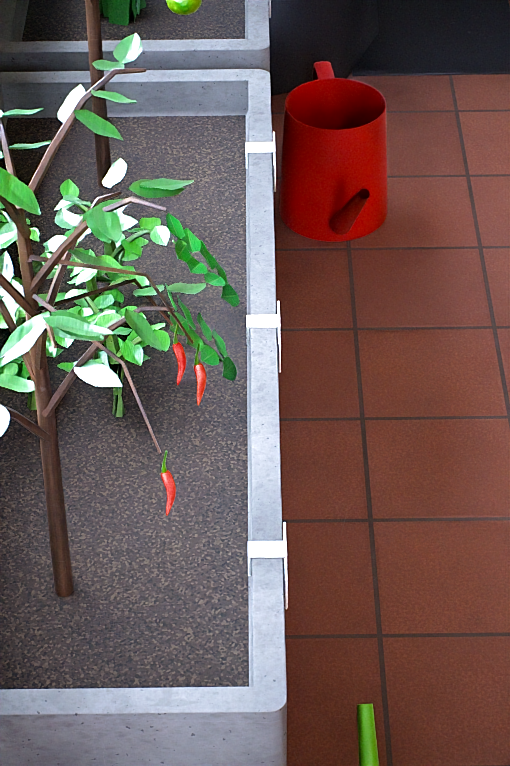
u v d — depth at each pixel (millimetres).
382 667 2184
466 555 2326
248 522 1417
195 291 1222
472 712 2129
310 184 2802
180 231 1565
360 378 2599
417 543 2343
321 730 2111
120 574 1376
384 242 2853
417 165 3020
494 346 2651
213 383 1547
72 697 1233
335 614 2250
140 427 1505
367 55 3291
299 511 2391
